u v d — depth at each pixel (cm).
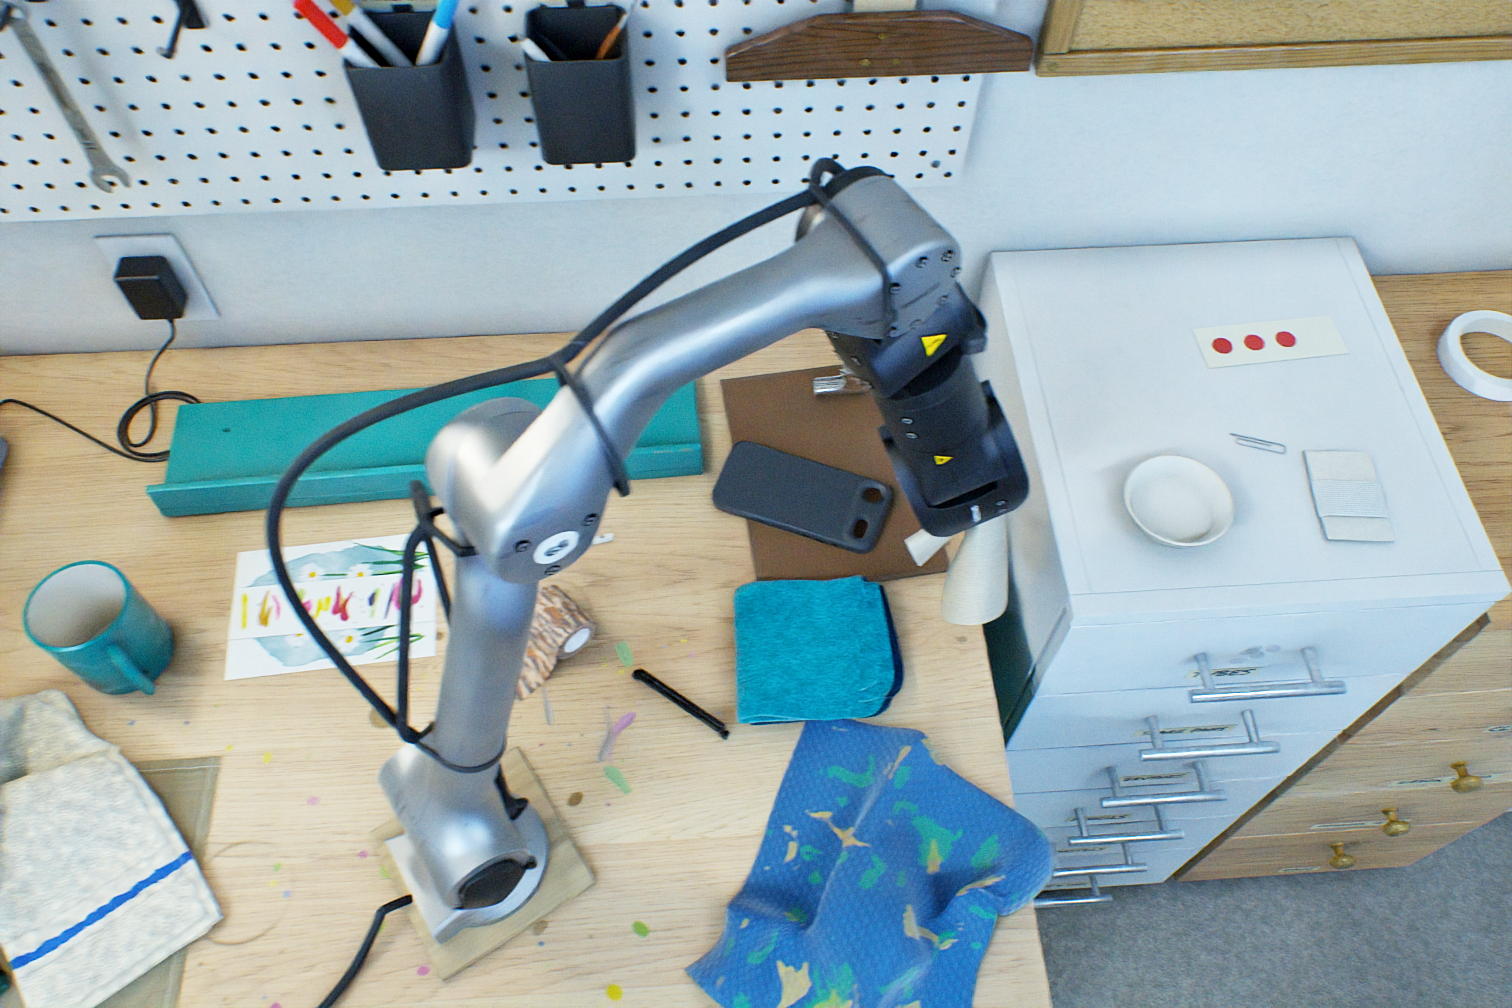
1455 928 177.2
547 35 88.5
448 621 86.7
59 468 111.8
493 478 55.0
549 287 116.0
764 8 88.6
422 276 113.6
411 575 62.9
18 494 110.2
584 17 87.5
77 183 98.4
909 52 90.1
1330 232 117.0
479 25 88.1
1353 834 160.1
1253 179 110.2
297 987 87.7
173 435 111.8
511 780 95.3
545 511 54.7
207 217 105.4
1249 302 112.7
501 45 89.7
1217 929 176.7
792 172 102.4
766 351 120.4
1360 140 107.0
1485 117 105.7
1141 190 110.4
